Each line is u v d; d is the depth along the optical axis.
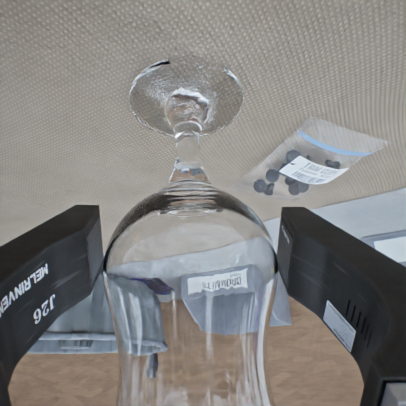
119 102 0.193
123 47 0.159
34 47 0.158
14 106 0.192
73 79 0.176
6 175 0.257
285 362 0.583
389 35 0.159
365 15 0.150
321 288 0.113
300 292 0.121
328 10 0.147
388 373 0.065
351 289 0.099
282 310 0.540
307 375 0.563
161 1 0.138
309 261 0.115
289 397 0.561
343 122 0.217
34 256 0.099
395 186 0.300
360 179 0.286
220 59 0.166
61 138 0.221
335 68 0.175
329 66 0.174
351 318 0.099
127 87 0.183
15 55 0.162
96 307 0.438
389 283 0.091
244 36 0.156
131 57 0.164
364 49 0.165
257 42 0.160
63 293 0.113
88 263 0.121
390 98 0.197
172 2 0.139
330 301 0.109
